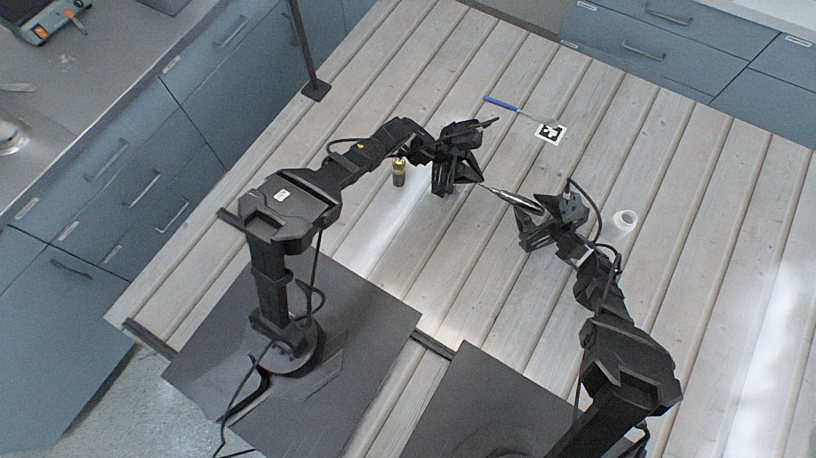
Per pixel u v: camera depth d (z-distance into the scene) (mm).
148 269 980
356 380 855
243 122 1582
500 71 1182
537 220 1009
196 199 1556
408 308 909
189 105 1317
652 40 1389
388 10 1278
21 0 1111
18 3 1107
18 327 1160
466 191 1042
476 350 873
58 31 1179
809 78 1242
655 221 1003
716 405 850
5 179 1001
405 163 980
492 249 984
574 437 535
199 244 1001
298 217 530
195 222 1023
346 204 1034
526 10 2214
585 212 873
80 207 1152
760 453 817
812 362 878
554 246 984
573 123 1112
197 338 892
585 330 551
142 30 1175
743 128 1097
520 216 892
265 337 754
